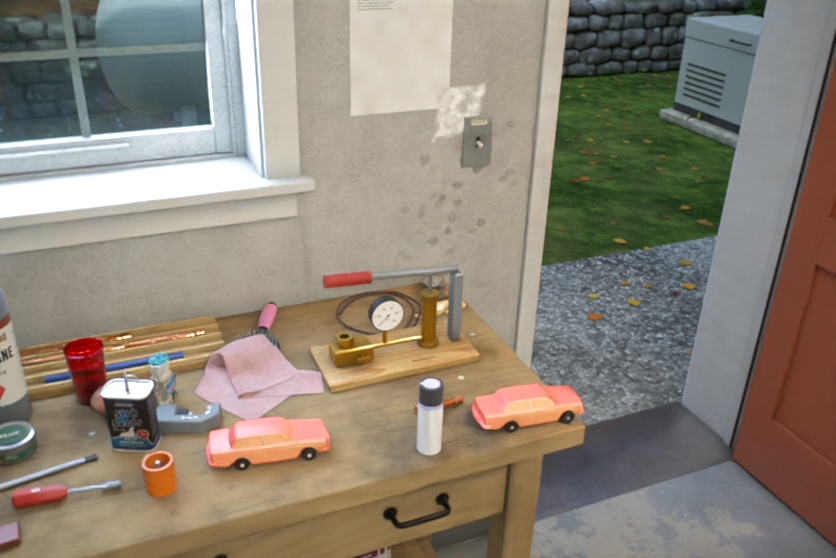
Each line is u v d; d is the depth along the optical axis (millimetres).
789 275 2269
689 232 4340
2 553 1054
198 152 1632
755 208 2409
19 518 1112
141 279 1546
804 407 2310
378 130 1609
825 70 2088
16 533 1071
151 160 1605
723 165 5408
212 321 1596
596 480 2501
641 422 2778
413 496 1318
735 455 2594
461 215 1778
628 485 2485
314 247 1667
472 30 1595
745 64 5656
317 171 1595
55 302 1498
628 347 3240
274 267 1650
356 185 1643
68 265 1478
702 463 2588
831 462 2246
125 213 1429
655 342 3281
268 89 1468
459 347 1520
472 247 1829
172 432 1291
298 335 1579
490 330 1616
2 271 1435
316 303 1700
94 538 1083
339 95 1544
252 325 1610
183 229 1522
